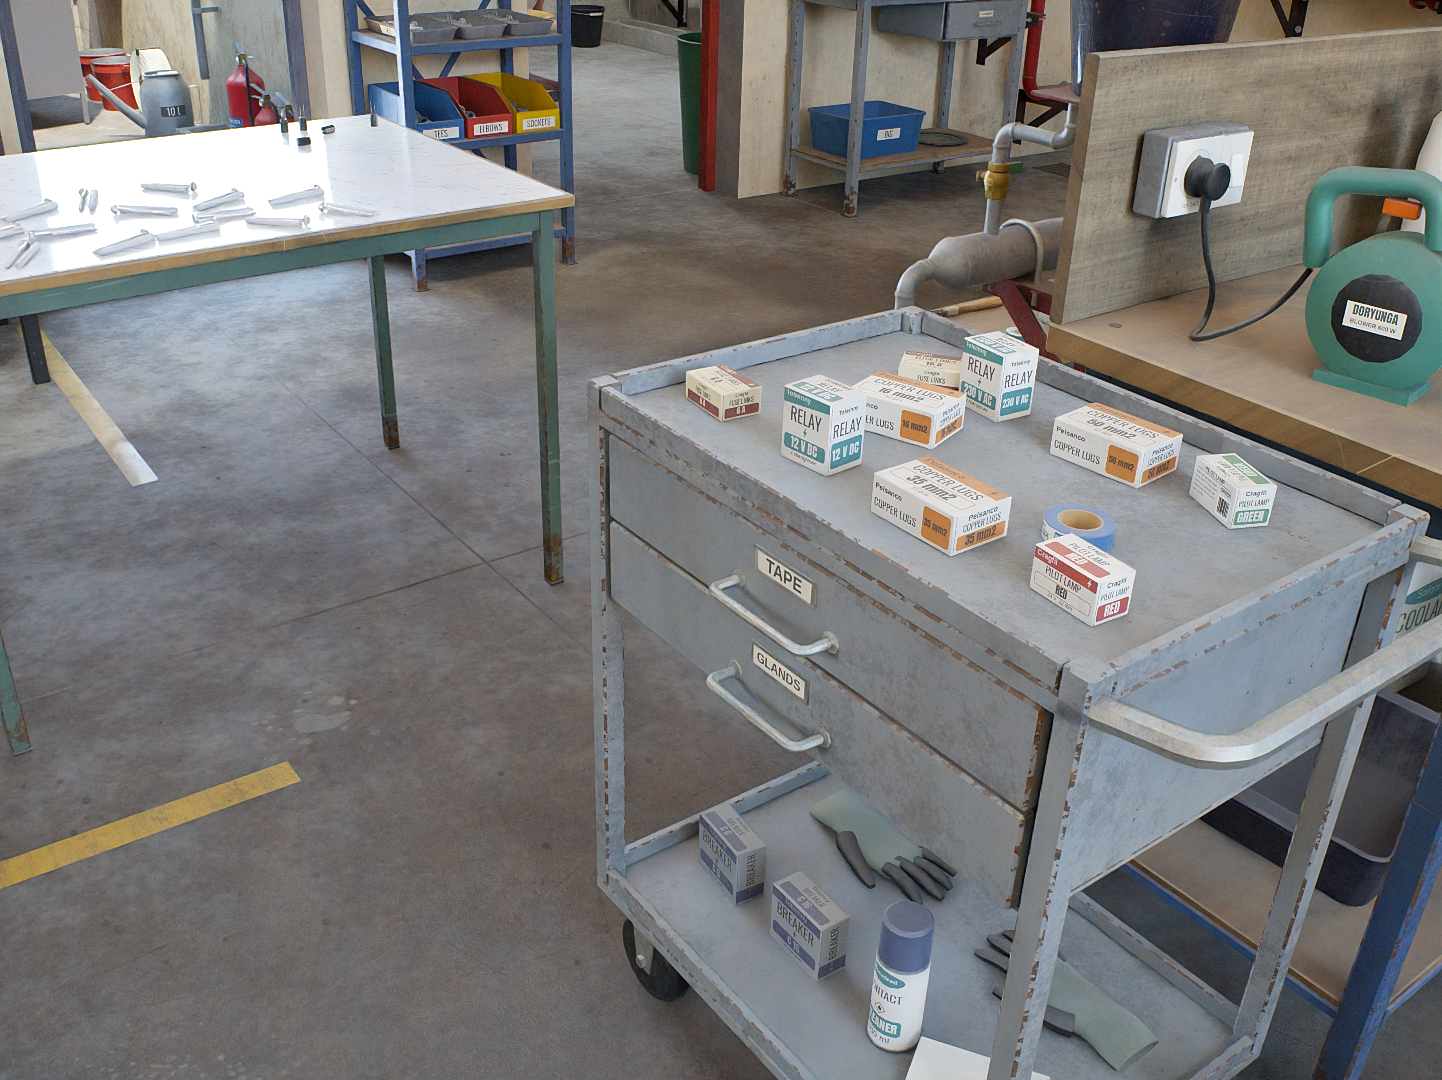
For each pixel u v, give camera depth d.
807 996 1.518
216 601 2.598
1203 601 1.061
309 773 2.141
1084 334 1.514
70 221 2.114
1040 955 1.034
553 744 2.228
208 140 2.660
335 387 3.582
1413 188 1.297
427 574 2.714
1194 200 1.503
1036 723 0.970
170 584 2.650
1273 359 1.461
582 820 2.061
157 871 1.929
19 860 1.936
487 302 4.238
